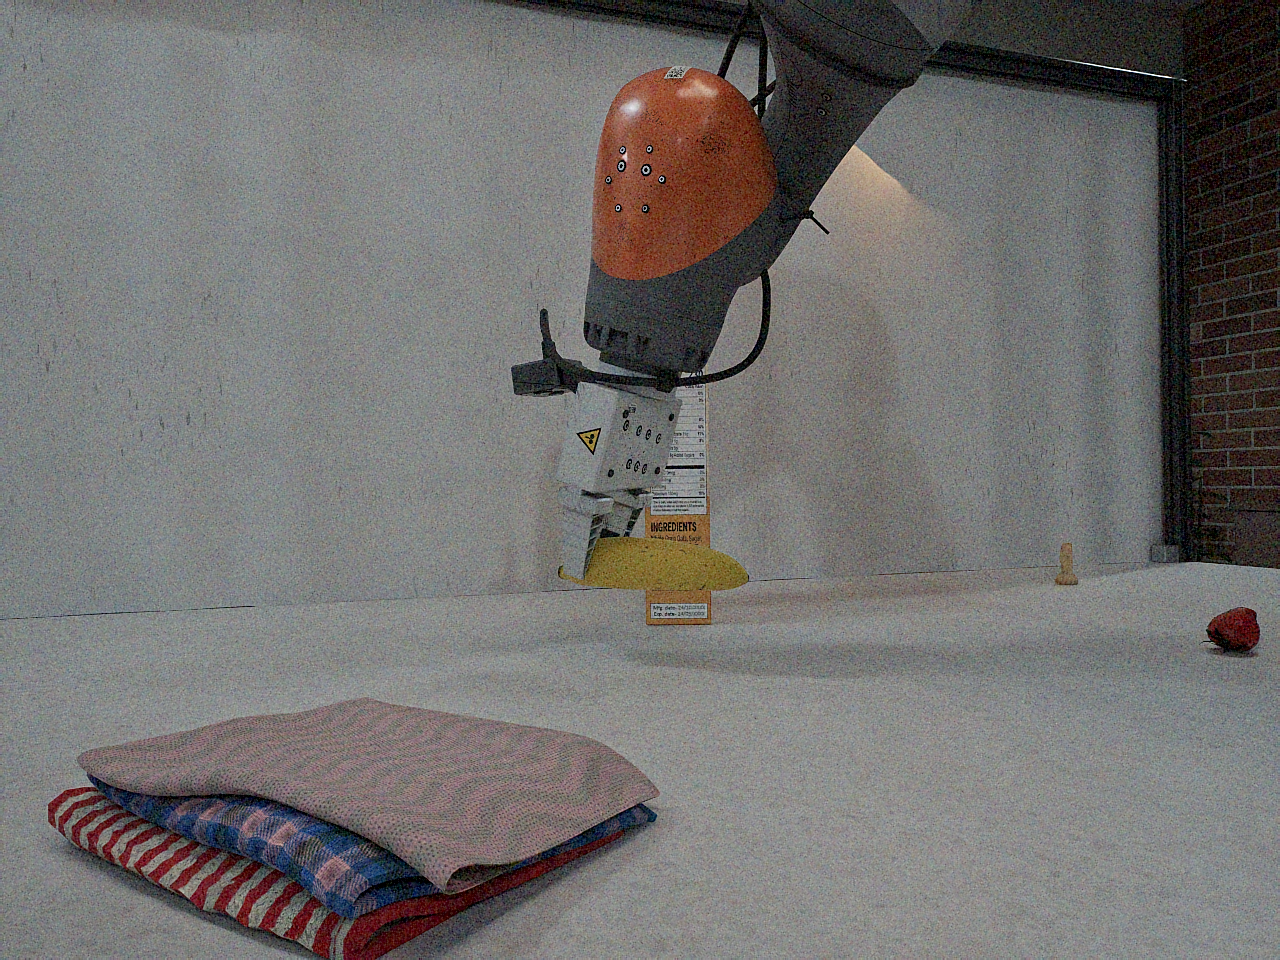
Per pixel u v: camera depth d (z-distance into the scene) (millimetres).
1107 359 1575
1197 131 3964
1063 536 1538
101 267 1087
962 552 1472
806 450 1383
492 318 1227
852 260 1410
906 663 730
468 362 1217
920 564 1453
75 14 1081
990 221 1495
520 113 1246
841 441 1398
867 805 412
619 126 664
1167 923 301
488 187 1228
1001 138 1506
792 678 678
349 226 1177
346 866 284
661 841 373
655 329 675
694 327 684
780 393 1375
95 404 1084
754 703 603
